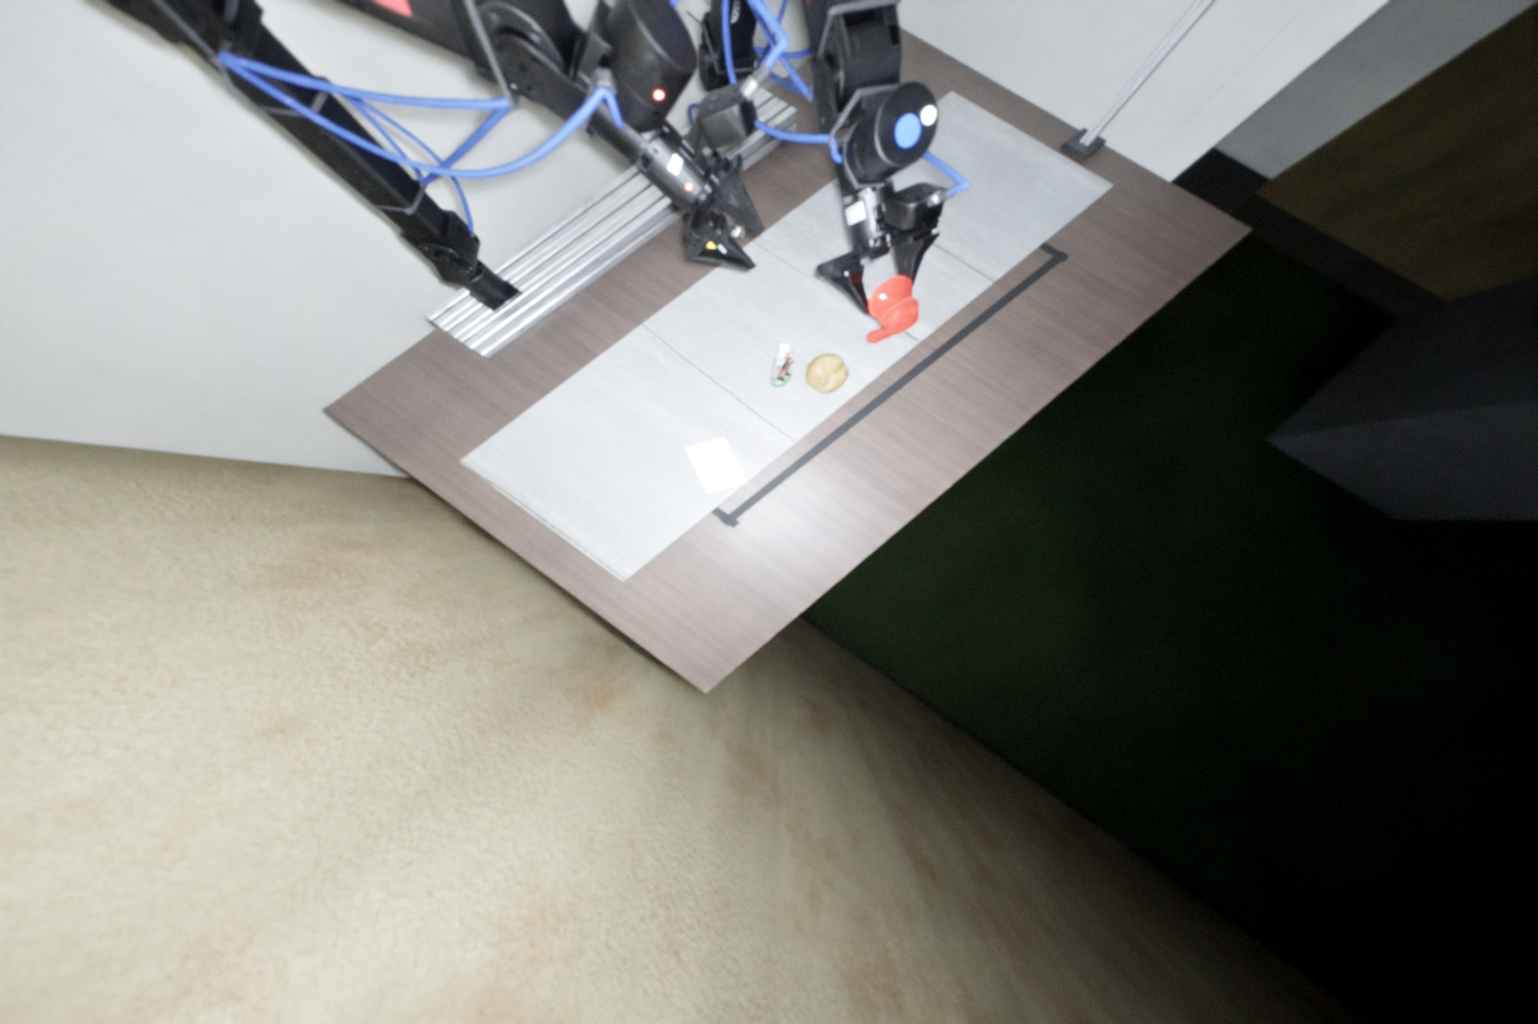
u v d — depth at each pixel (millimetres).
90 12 427
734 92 294
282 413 902
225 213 605
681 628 583
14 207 488
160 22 246
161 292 627
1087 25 767
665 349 632
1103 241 654
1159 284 644
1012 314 639
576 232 614
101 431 715
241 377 792
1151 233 655
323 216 682
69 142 478
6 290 531
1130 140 872
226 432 856
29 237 511
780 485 607
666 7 256
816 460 612
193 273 634
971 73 692
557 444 614
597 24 252
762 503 604
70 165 490
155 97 491
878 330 503
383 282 825
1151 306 640
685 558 595
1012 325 637
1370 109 1357
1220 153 1652
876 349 630
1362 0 589
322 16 524
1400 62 1254
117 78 466
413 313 918
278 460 988
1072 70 832
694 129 320
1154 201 662
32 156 470
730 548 596
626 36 250
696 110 980
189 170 552
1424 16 1171
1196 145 819
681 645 580
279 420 910
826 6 291
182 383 737
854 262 418
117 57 456
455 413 622
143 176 531
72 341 606
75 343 610
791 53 490
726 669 576
